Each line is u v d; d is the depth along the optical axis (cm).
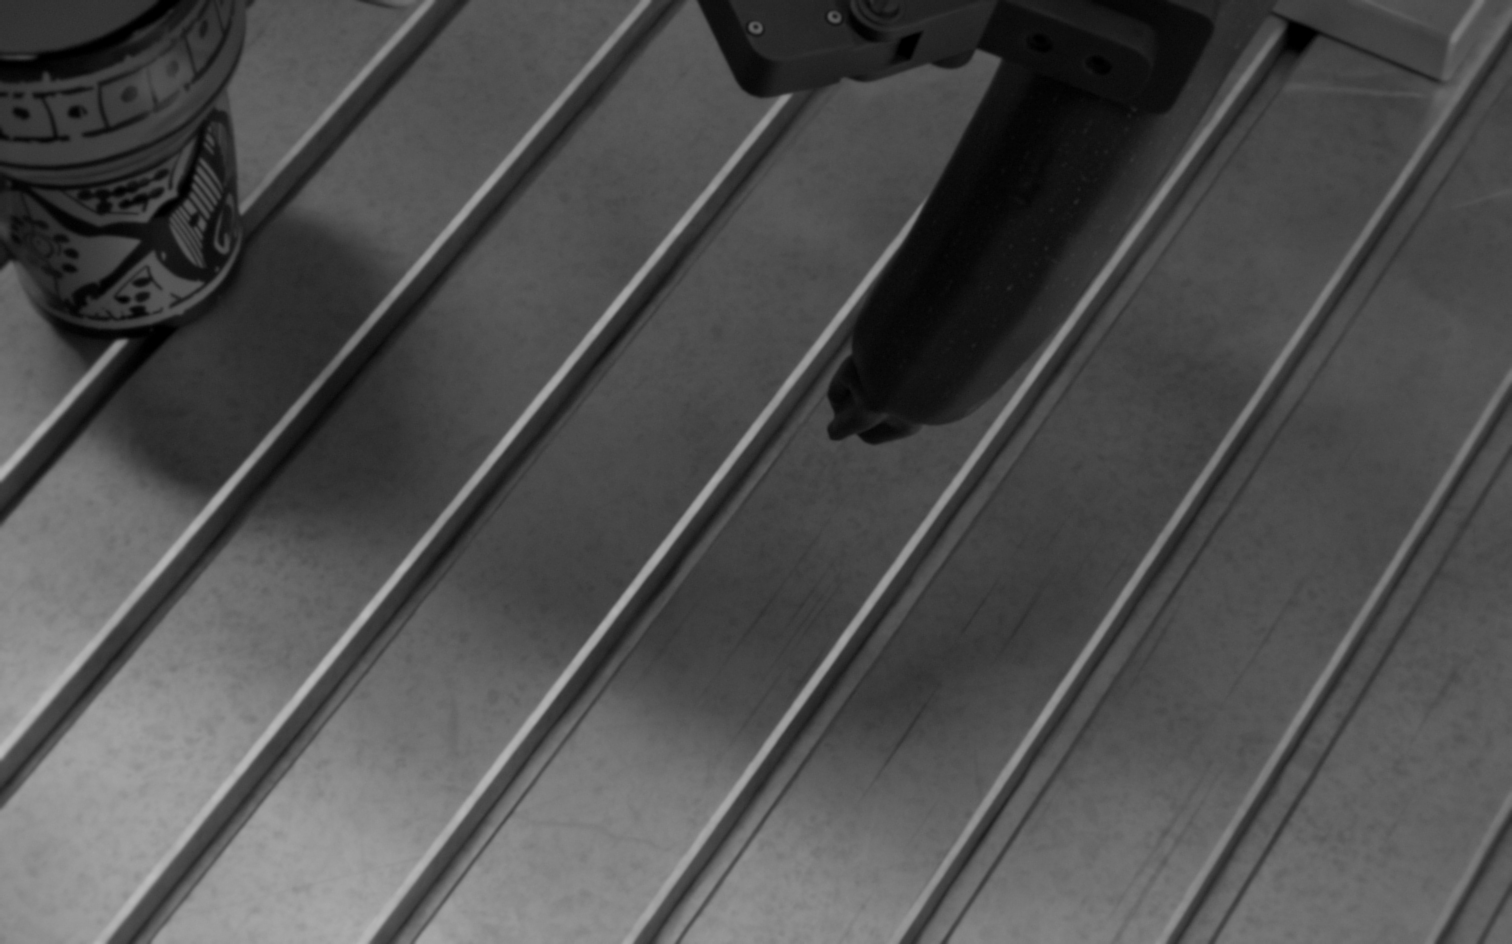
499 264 88.9
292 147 91.5
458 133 91.6
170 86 80.3
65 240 84.0
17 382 87.2
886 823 79.0
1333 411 85.4
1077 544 83.3
